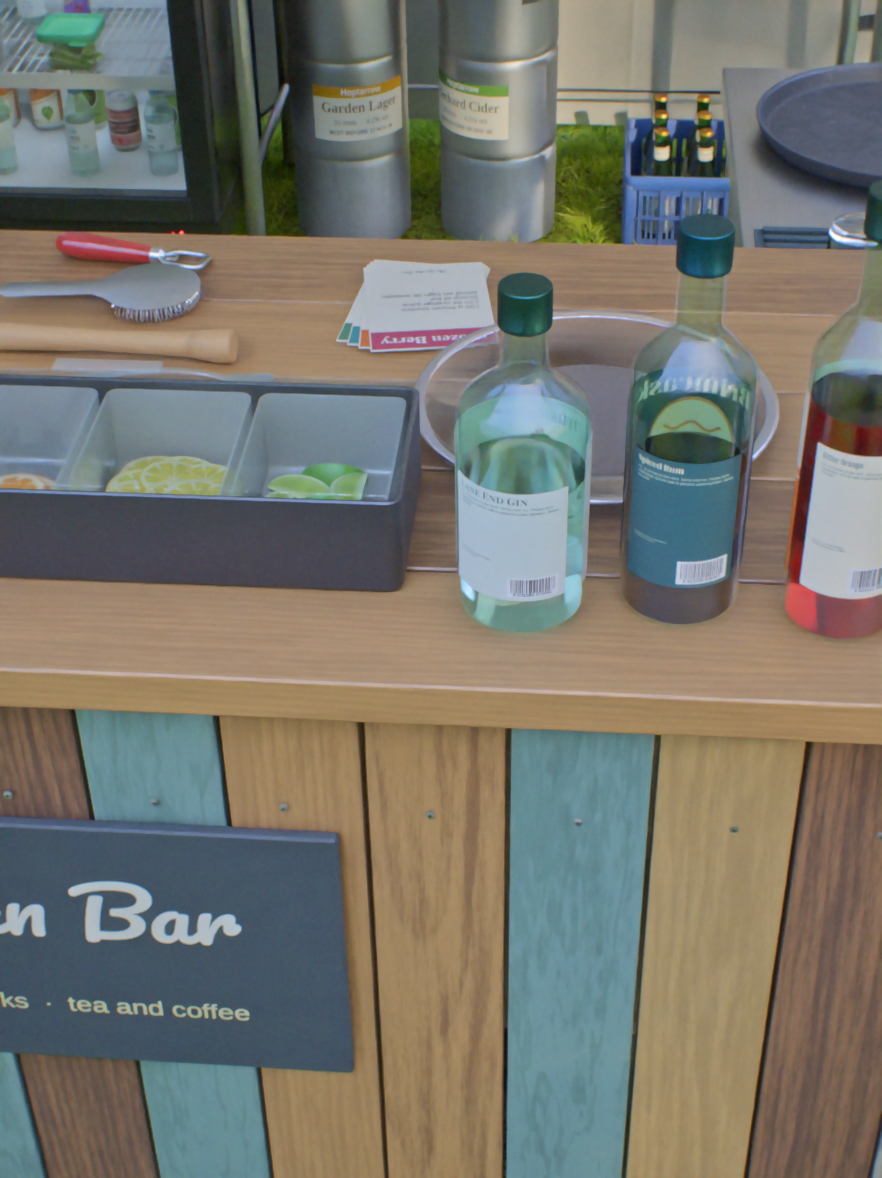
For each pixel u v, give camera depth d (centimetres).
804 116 222.2
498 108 353.6
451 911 133.0
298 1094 148.1
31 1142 154.8
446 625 119.9
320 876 130.2
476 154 360.4
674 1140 147.2
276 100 382.3
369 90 352.8
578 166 397.9
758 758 121.3
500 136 357.1
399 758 124.1
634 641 118.3
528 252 162.5
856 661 116.3
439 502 131.3
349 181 363.5
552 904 131.6
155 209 356.2
